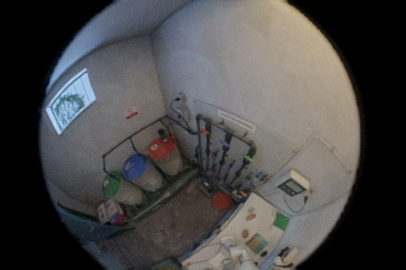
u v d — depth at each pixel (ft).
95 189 2.841
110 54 1.436
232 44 1.034
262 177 1.961
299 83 0.675
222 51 1.247
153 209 4.248
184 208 4.710
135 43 1.852
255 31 0.620
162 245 2.809
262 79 1.112
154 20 1.045
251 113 1.634
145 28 1.339
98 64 1.300
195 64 1.861
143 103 3.698
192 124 3.602
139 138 4.382
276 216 1.895
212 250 1.502
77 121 1.509
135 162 3.962
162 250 2.535
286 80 0.820
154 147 4.631
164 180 5.463
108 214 2.739
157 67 3.106
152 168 4.464
